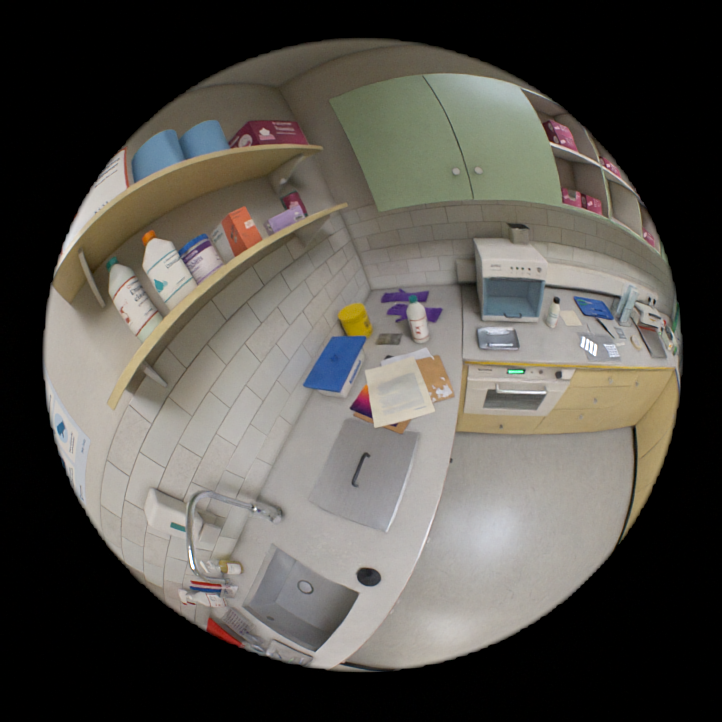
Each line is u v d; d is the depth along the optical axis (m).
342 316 1.000
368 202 0.952
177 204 0.285
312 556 0.402
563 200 0.331
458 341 0.838
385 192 0.623
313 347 0.928
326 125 0.581
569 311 0.674
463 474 1.150
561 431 0.876
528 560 0.443
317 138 0.661
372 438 0.662
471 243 0.919
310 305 0.895
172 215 0.299
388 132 0.408
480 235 0.860
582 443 0.794
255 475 0.616
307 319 0.884
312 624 0.223
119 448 0.191
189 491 0.366
